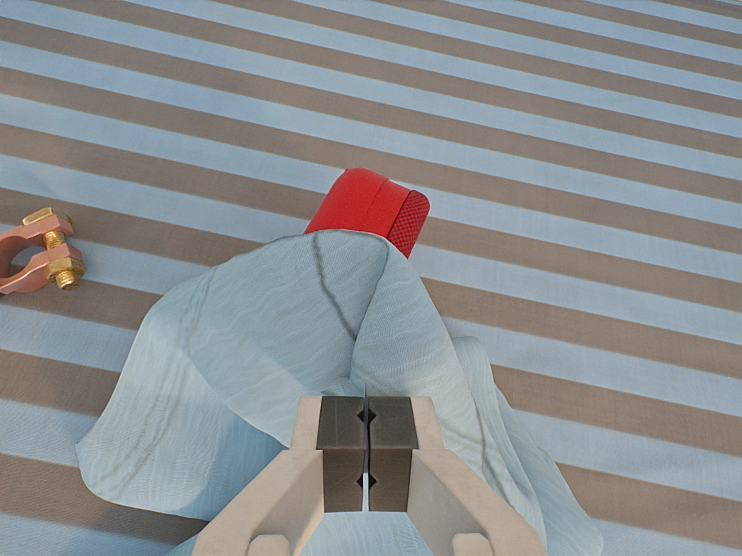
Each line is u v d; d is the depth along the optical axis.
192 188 0.215
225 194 0.215
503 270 0.214
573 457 0.180
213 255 0.201
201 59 0.251
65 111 0.226
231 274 0.123
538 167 0.245
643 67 0.291
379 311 0.102
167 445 0.155
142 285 0.191
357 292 0.109
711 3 0.331
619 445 0.185
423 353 0.104
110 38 0.250
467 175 0.237
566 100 0.270
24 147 0.214
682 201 0.246
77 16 0.255
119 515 0.155
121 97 0.233
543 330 0.203
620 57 0.293
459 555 0.060
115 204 0.206
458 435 0.113
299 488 0.073
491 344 0.197
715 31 0.317
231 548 0.060
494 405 0.166
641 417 0.191
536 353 0.198
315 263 0.109
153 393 0.159
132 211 0.206
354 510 0.086
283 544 0.061
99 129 0.223
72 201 0.205
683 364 0.204
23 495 0.155
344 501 0.085
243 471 0.159
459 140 0.247
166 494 0.149
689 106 0.280
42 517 0.153
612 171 0.250
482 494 0.070
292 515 0.073
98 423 0.148
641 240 0.231
